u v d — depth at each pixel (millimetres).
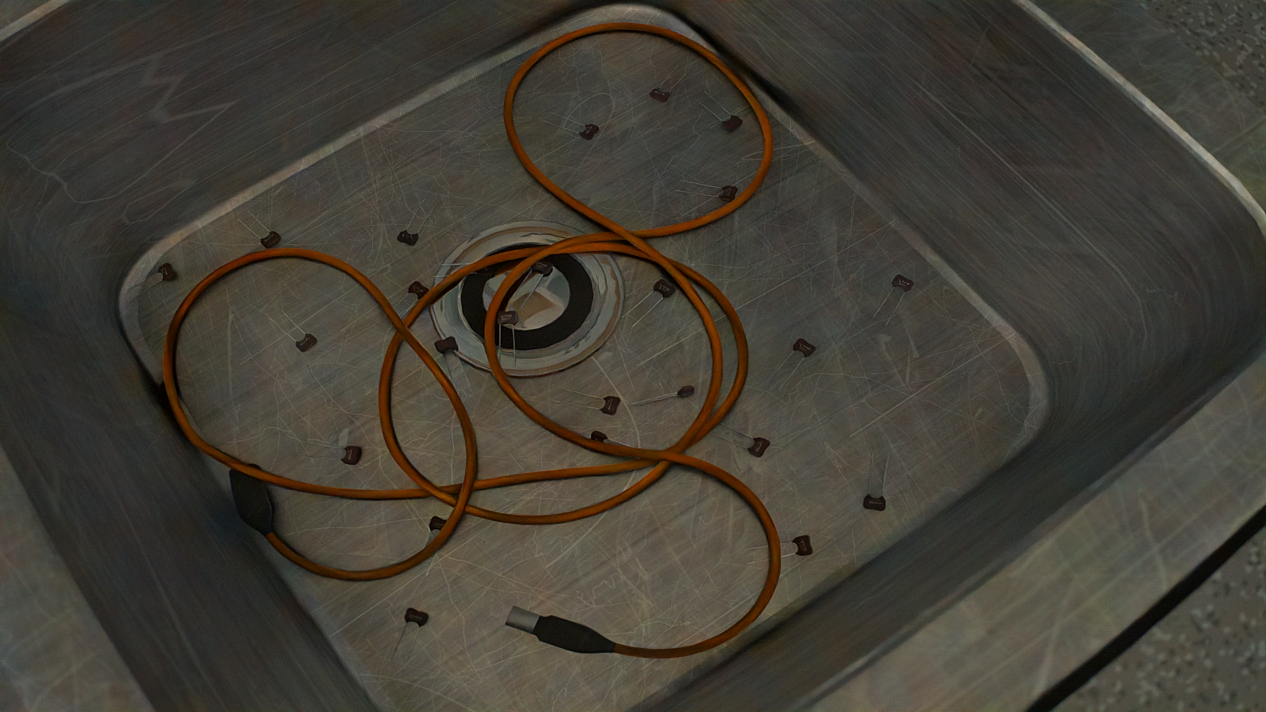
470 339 459
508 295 464
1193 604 251
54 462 294
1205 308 329
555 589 419
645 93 510
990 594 251
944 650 246
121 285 465
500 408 448
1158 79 312
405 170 493
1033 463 386
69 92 367
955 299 468
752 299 467
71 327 394
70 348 377
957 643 246
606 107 507
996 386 452
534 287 464
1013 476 390
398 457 431
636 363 456
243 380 452
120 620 261
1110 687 243
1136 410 333
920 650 246
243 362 456
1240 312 307
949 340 460
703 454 440
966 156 408
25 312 356
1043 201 386
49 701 238
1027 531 265
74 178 407
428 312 465
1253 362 275
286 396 450
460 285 470
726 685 345
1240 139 304
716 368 450
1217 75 312
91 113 384
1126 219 352
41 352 345
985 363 456
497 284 467
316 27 425
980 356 457
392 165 494
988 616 249
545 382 452
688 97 509
